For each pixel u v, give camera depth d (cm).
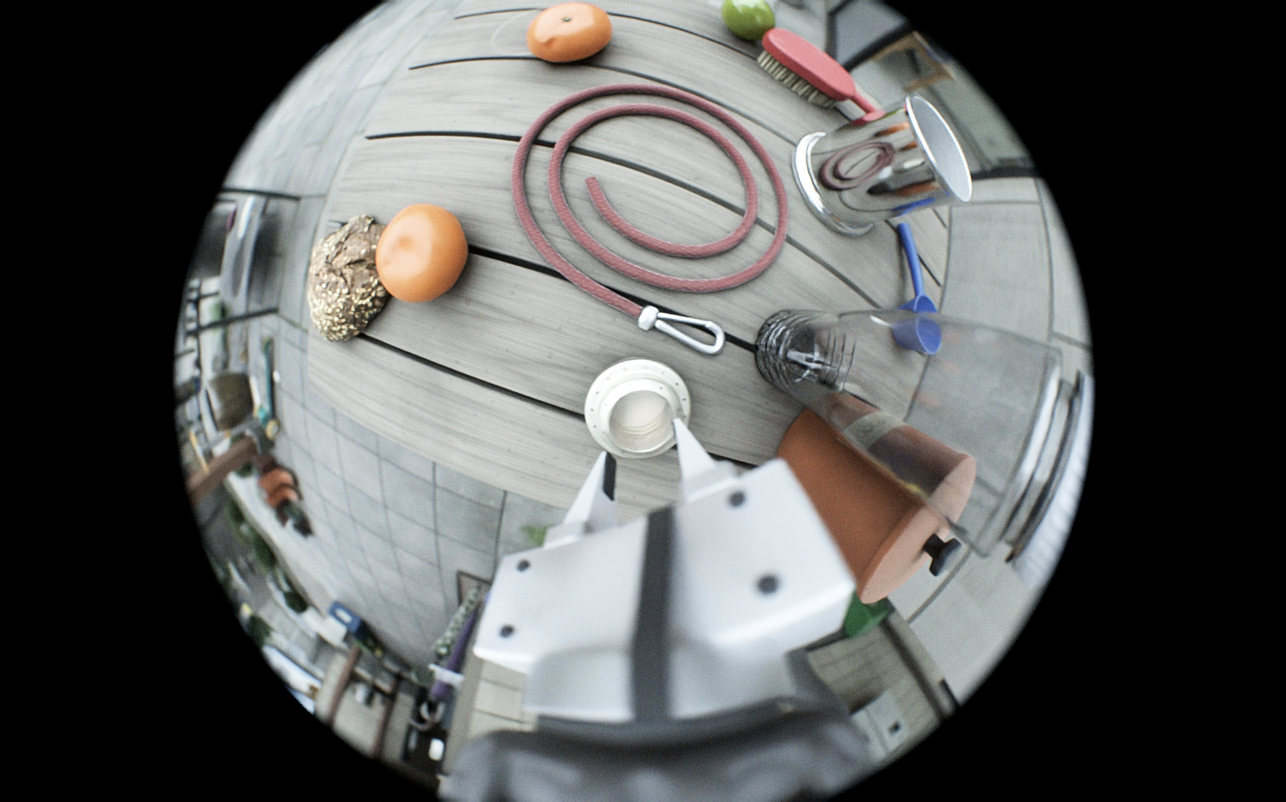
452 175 15.7
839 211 16.5
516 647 5.6
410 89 11.3
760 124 16.2
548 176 16.1
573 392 21.4
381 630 143.1
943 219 18.2
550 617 6.3
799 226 18.8
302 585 134.2
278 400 75.0
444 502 96.0
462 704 44.4
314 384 18.8
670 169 17.1
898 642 90.1
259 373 68.3
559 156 15.6
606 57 13.2
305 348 71.6
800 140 15.7
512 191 16.1
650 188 17.5
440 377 20.2
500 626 6.4
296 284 62.5
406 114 12.5
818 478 18.0
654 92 14.5
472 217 17.0
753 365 21.8
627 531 8.1
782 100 15.0
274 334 65.6
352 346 18.5
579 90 14.4
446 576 109.9
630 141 16.3
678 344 20.9
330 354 18.3
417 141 13.9
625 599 6.1
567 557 8.2
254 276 51.8
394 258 12.9
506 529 100.9
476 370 20.3
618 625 5.4
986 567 8.9
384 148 13.3
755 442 23.8
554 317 19.7
